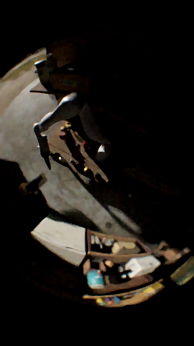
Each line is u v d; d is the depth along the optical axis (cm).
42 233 77.5
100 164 93.0
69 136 87.8
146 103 24.2
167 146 55.8
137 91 21.6
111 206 177.9
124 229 179.8
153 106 24.3
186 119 33.0
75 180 166.5
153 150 51.8
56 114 26.3
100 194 175.1
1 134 115.0
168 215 215.1
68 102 21.3
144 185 149.6
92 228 164.2
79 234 124.2
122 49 10.2
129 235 181.3
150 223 197.3
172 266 244.7
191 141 45.0
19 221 118.5
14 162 121.8
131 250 124.7
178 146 59.7
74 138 88.9
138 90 22.0
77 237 113.0
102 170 93.0
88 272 56.1
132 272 67.0
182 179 61.6
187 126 37.1
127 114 34.0
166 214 212.9
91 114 34.6
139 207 192.4
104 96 27.5
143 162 48.1
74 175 166.8
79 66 19.3
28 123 145.7
